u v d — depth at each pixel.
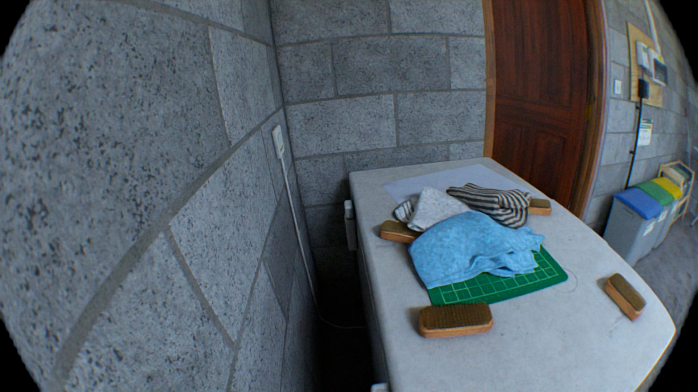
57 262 0.094
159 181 0.226
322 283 1.366
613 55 0.885
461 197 0.649
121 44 0.160
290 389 0.504
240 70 0.498
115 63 0.156
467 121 1.042
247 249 0.448
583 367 0.228
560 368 0.248
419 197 0.737
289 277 0.727
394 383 0.308
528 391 0.237
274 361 0.458
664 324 0.172
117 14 0.144
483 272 0.469
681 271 0.742
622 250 1.084
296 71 0.922
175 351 0.192
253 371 0.351
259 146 0.608
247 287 0.415
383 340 0.385
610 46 0.864
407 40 0.894
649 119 1.059
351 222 0.848
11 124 0.057
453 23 0.866
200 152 0.320
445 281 0.455
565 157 1.394
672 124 1.077
